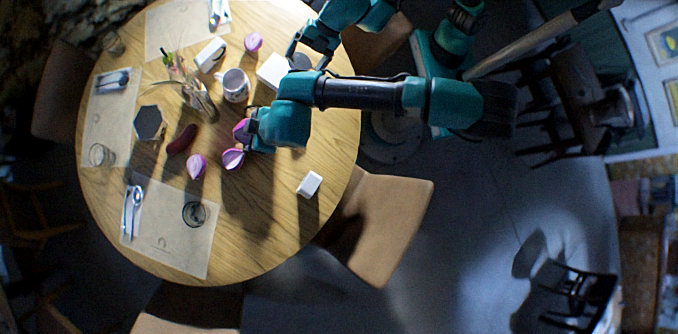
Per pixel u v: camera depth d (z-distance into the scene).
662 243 2.423
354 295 1.608
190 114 0.740
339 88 0.443
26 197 0.504
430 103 0.406
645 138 2.372
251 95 0.828
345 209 1.212
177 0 0.727
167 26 0.712
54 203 0.822
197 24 0.762
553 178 2.509
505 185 2.195
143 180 0.650
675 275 3.424
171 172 0.697
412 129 1.742
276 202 0.824
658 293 2.548
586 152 1.551
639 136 2.140
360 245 1.007
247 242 0.771
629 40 2.039
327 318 1.521
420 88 0.410
